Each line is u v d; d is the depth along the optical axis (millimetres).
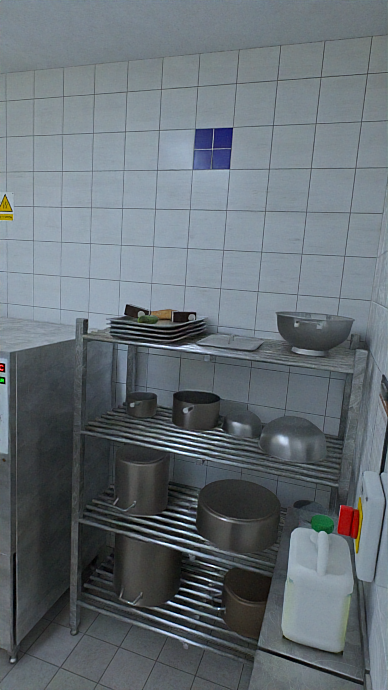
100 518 2040
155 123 2199
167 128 2182
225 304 2210
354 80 1881
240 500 1994
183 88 2128
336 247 1999
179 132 2165
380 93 1856
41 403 1862
